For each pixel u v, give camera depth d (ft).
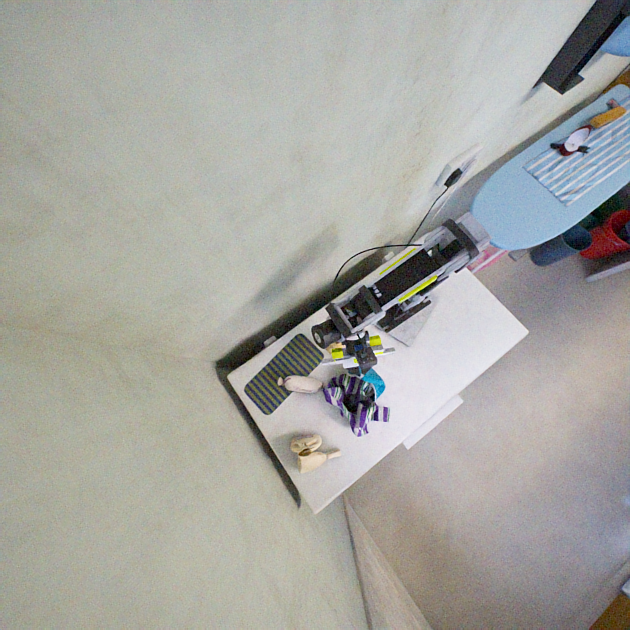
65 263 0.963
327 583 2.030
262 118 0.978
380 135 1.505
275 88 0.918
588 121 3.366
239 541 1.428
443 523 4.691
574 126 3.347
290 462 2.457
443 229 1.393
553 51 1.981
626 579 4.450
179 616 0.900
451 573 4.499
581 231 5.286
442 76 1.420
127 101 0.702
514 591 4.424
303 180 1.409
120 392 1.347
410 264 1.479
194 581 1.035
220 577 1.160
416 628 3.502
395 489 4.839
